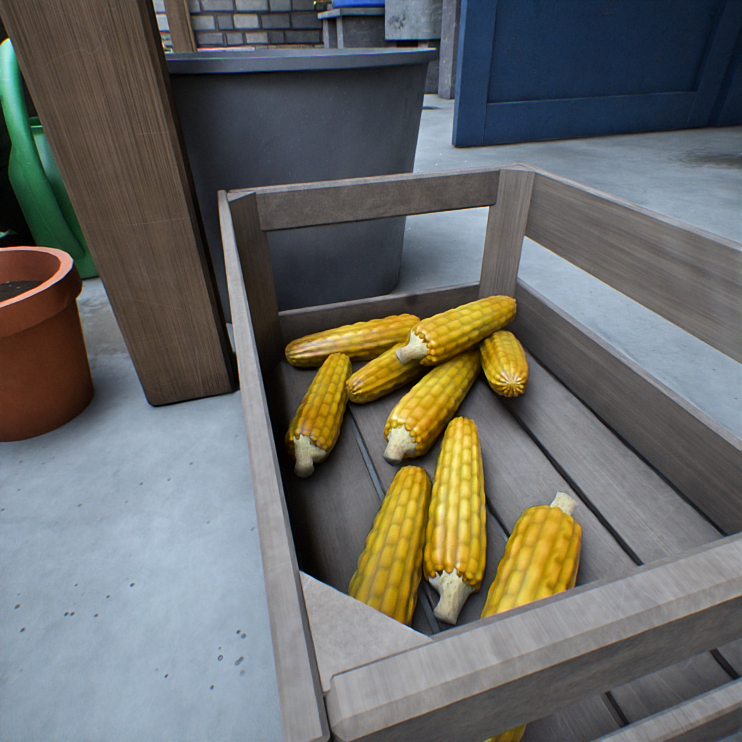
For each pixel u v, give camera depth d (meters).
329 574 0.323
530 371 0.513
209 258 0.478
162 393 0.484
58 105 0.334
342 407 0.430
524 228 0.509
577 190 0.423
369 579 0.279
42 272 0.483
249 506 0.387
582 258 0.433
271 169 0.488
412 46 3.479
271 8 4.955
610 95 1.671
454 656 0.104
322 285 0.594
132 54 0.330
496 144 1.647
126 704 0.272
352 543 0.343
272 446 0.160
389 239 0.628
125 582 0.334
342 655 0.106
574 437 0.428
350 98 0.472
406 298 0.549
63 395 0.460
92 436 0.460
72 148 0.350
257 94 0.442
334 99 0.464
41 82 0.324
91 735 0.261
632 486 0.381
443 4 2.701
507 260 0.537
